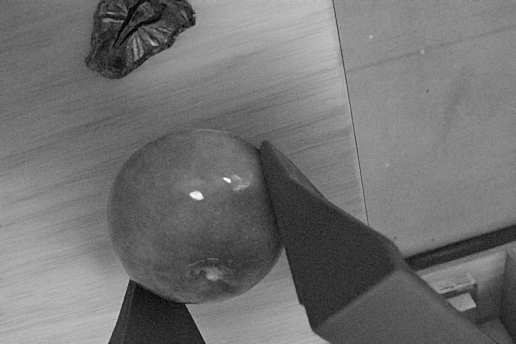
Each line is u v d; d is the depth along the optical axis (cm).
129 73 14.7
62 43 14.3
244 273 14.3
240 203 13.5
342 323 8.7
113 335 14.8
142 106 15.9
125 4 13.7
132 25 14.0
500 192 122.2
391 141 108.3
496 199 123.3
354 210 19.7
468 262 120.3
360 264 8.8
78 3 13.7
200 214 13.2
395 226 123.2
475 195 121.4
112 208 14.2
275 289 21.6
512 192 122.8
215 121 16.6
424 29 94.4
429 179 116.1
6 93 14.9
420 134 108.4
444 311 8.8
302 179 14.7
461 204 122.4
